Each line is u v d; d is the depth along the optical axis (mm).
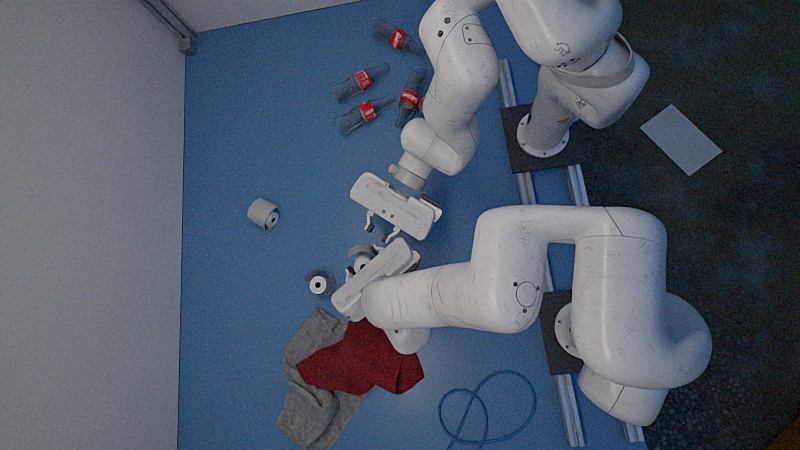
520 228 440
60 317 753
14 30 746
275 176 1130
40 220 742
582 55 476
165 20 1165
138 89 1039
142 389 916
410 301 560
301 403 940
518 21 484
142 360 928
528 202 997
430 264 1018
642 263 384
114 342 861
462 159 723
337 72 1180
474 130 697
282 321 1034
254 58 1228
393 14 1200
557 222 430
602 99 621
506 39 1133
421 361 969
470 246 1016
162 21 1165
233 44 1250
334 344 966
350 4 1227
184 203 1147
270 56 1222
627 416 501
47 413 707
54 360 732
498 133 1074
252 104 1192
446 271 524
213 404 1009
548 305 926
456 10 530
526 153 1014
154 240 1018
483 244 452
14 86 731
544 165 1001
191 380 1030
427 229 867
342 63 1184
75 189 821
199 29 1265
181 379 1034
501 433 912
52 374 725
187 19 1220
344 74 1175
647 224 395
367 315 650
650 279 381
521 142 1012
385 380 931
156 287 1002
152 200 1031
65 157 809
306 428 934
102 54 939
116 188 923
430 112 634
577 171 993
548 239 453
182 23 1213
